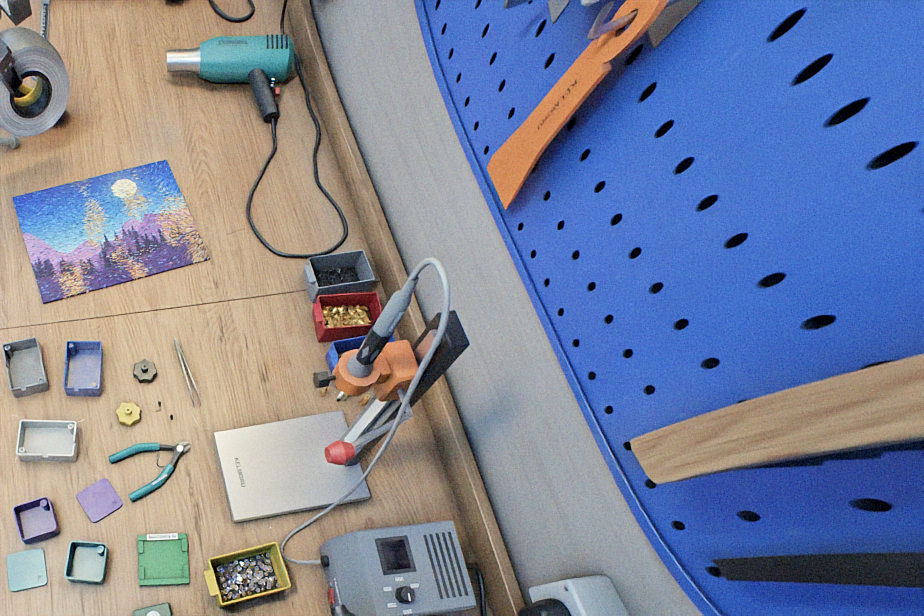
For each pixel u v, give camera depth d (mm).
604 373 520
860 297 404
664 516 489
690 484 469
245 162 1010
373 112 900
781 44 440
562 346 562
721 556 464
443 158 736
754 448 358
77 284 912
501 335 674
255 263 931
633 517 531
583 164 526
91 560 756
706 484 461
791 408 347
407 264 868
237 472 785
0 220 964
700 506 466
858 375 334
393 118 844
